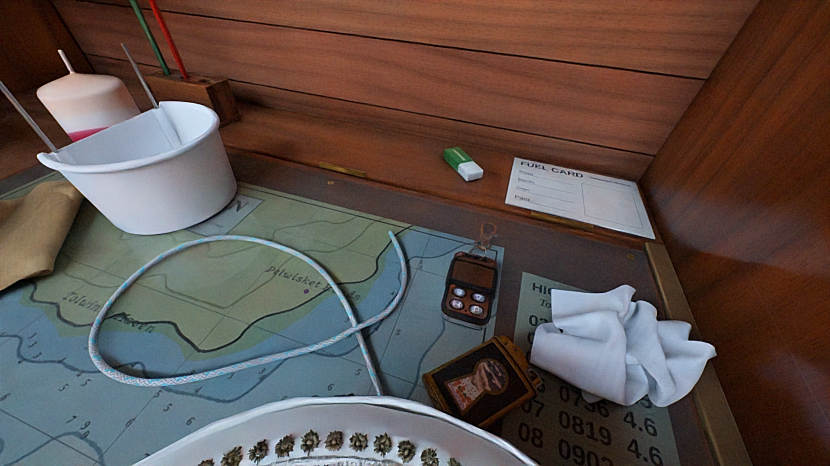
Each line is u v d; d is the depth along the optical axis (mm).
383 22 371
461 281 235
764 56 239
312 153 401
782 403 165
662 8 285
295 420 78
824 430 145
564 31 319
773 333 179
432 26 357
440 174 377
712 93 290
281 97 492
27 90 516
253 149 404
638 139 362
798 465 151
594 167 400
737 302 207
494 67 363
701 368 187
